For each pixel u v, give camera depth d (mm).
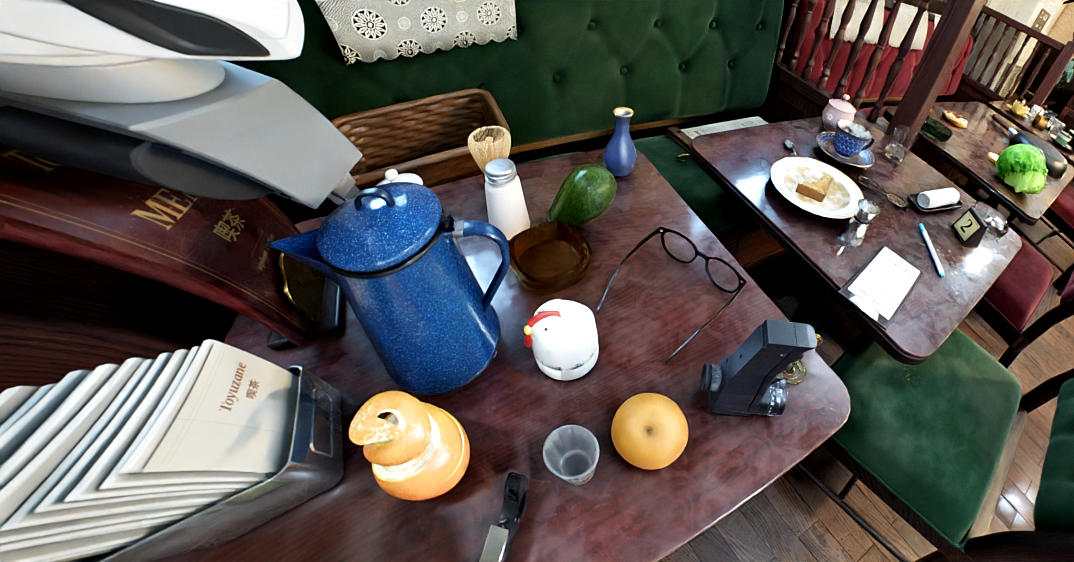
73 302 287
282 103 212
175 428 191
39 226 204
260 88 203
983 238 798
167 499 197
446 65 729
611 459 347
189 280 239
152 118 183
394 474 232
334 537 242
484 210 532
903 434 679
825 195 716
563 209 500
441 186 544
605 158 631
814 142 914
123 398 197
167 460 186
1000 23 2182
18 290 276
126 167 194
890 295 592
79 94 179
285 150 221
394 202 260
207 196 211
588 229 555
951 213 838
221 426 206
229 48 174
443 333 309
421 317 283
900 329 552
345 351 334
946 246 736
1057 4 2160
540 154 1110
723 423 400
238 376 223
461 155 600
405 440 217
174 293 330
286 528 242
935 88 985
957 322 589
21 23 157
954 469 637
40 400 195
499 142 524
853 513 803
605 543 290
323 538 241
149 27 164
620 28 944
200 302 343
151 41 166
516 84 860
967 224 757
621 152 621
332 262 224
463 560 249
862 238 660
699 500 338
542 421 355
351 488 261
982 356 860
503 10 738
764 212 675
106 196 225
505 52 805
